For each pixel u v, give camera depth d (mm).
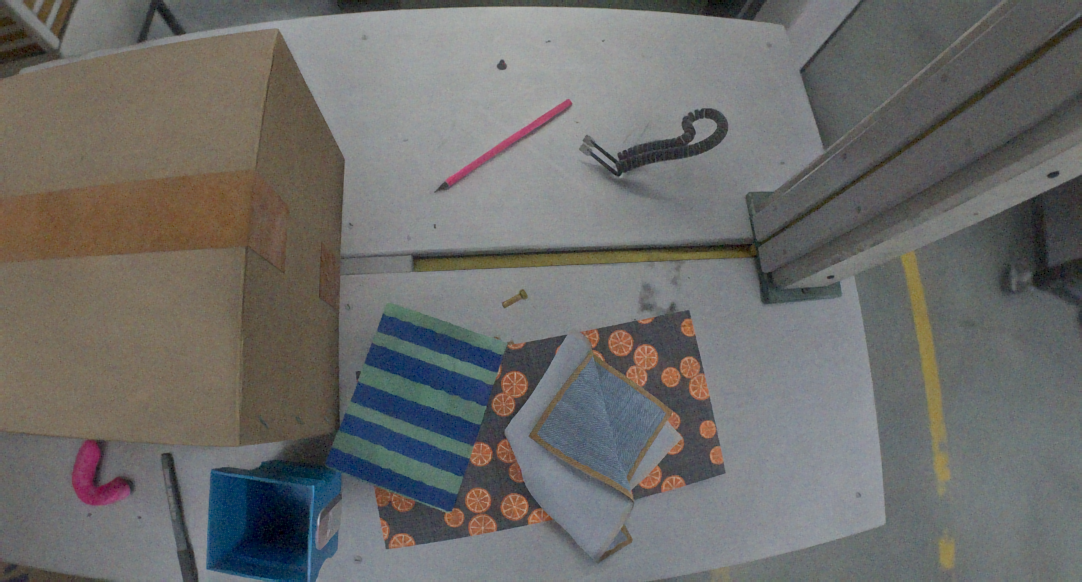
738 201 524
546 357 463
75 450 398
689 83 560
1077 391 1322
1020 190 240
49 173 269
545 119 523
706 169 531
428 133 515
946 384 1287
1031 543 1166
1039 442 1260
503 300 477
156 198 271
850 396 478
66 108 283
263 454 421
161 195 272
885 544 1150
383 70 532
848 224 356
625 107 543
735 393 470
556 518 411
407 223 489
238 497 349
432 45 545
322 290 412
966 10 1769
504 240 492
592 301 483
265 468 385
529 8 570
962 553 1150
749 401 469
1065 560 1153
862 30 1627
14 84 285
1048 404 1299
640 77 555
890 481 1198
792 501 446
